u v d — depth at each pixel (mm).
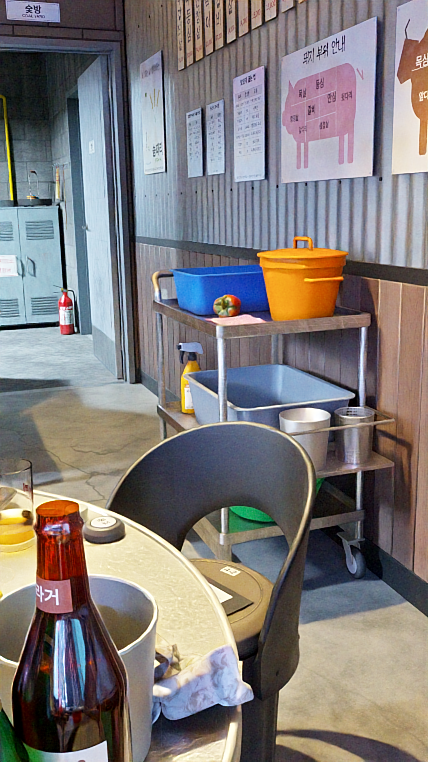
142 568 933
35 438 3821
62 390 4818
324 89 2336
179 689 638
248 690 658
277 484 1491
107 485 3154
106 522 1025
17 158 7380
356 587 2274
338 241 2364
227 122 3139
